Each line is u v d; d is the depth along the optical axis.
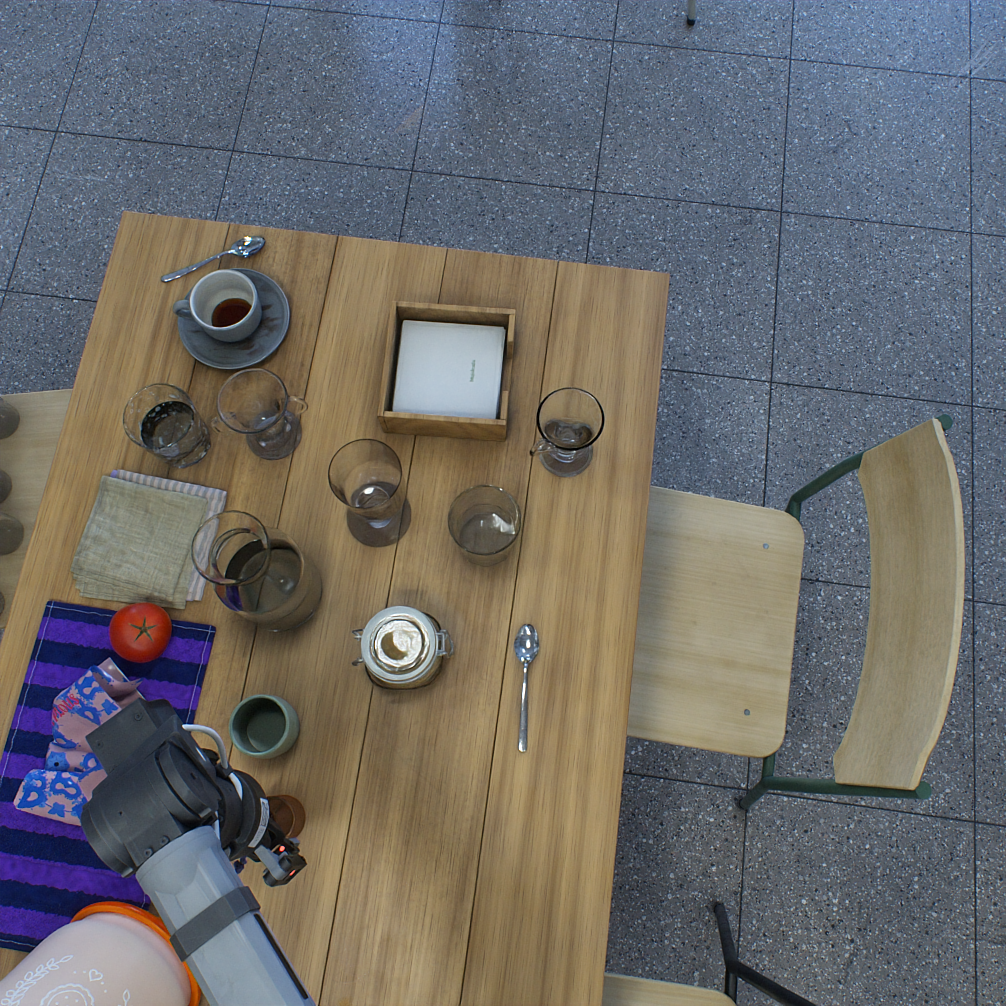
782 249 2.045
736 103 2.152
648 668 1.348
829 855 1.698
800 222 2.064
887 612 1.125
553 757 1.037
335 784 1.030
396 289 1.200
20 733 1.044
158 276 1.208
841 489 1.891
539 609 1.083
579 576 1.094
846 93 2.157
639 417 1.149
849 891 1.681
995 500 1.882
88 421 1.153
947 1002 1.630
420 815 1.021
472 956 0.981
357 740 1.043
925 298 2.009
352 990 0.973
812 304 2.008
